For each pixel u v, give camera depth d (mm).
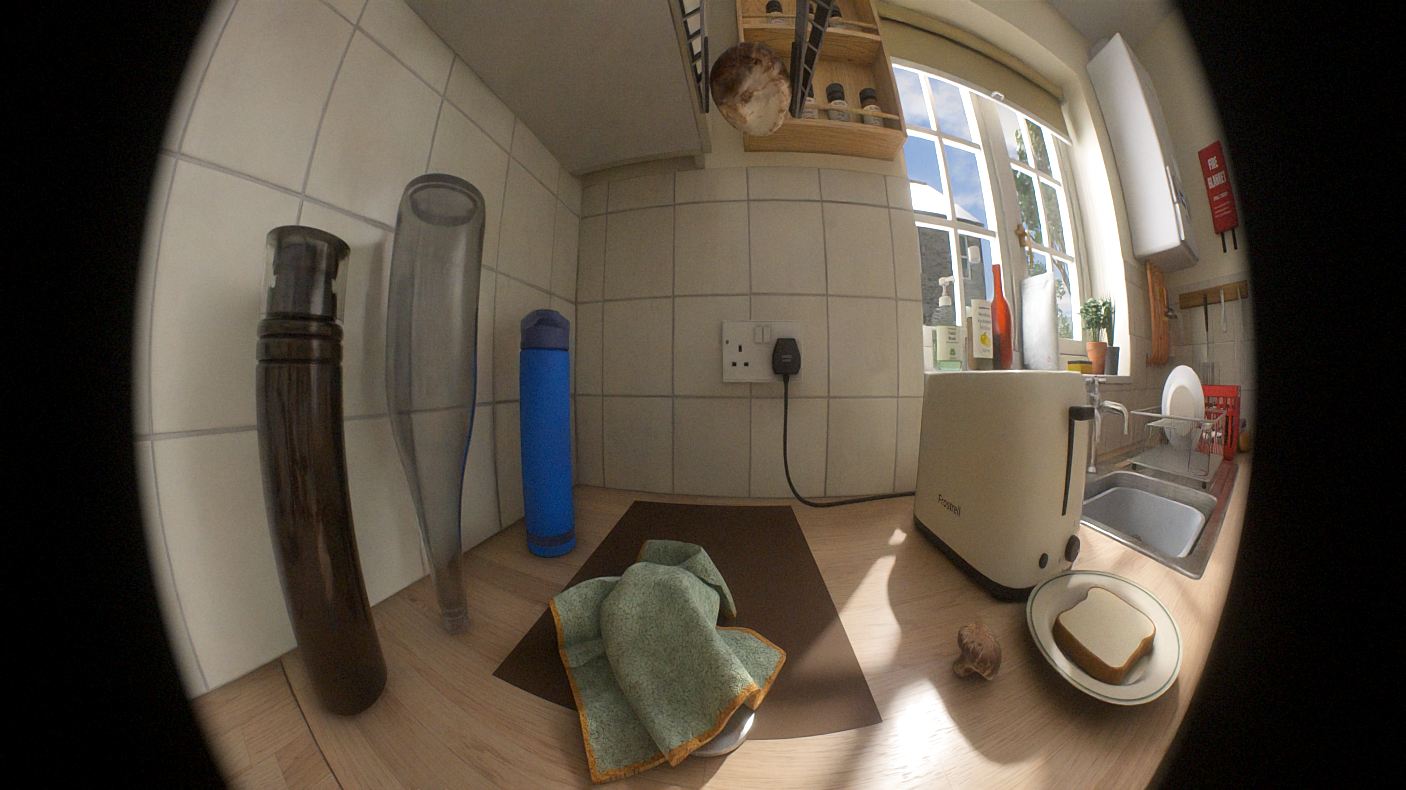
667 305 635
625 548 418
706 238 623
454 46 255
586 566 365
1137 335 366
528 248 491
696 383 627
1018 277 661
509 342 454
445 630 207
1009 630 167
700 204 624
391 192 221
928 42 646
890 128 528
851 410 580
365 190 187
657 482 640
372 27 134
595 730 151
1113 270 440
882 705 161
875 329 571
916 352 556
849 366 580
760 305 607
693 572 272
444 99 269
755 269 608
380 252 219
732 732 159
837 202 582
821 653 226
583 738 145
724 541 444
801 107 146
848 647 226
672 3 278
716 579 275
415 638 182
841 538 424
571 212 626
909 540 381
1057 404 183
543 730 151
